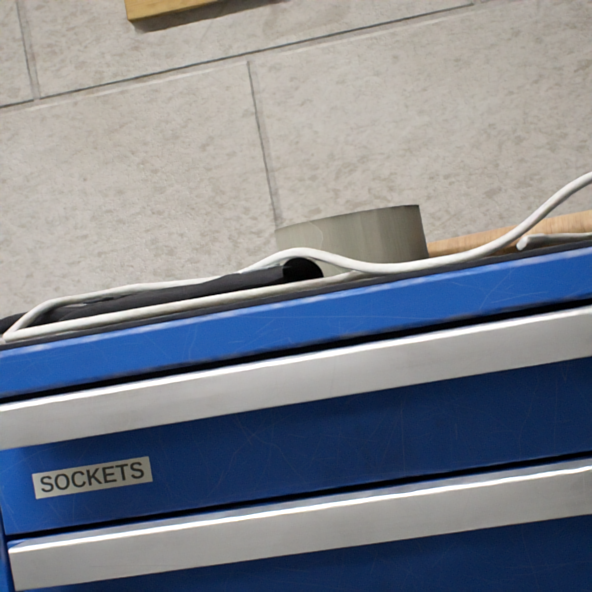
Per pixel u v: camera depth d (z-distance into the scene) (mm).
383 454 764
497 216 1215
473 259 837
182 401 761
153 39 1279
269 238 1260
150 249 1285
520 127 1208
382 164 1235
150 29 1279
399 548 763
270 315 771
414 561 761
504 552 751
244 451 781
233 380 754
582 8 1194
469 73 1217
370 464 765
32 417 780
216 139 1268
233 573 784
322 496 774
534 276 739
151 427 792
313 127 1248
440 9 1221
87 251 1298
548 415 744
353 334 762
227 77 1264
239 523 756
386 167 1235
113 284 1293
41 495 808
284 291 844
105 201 1293
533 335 718
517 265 741
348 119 1241
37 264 1309
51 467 806
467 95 1217
